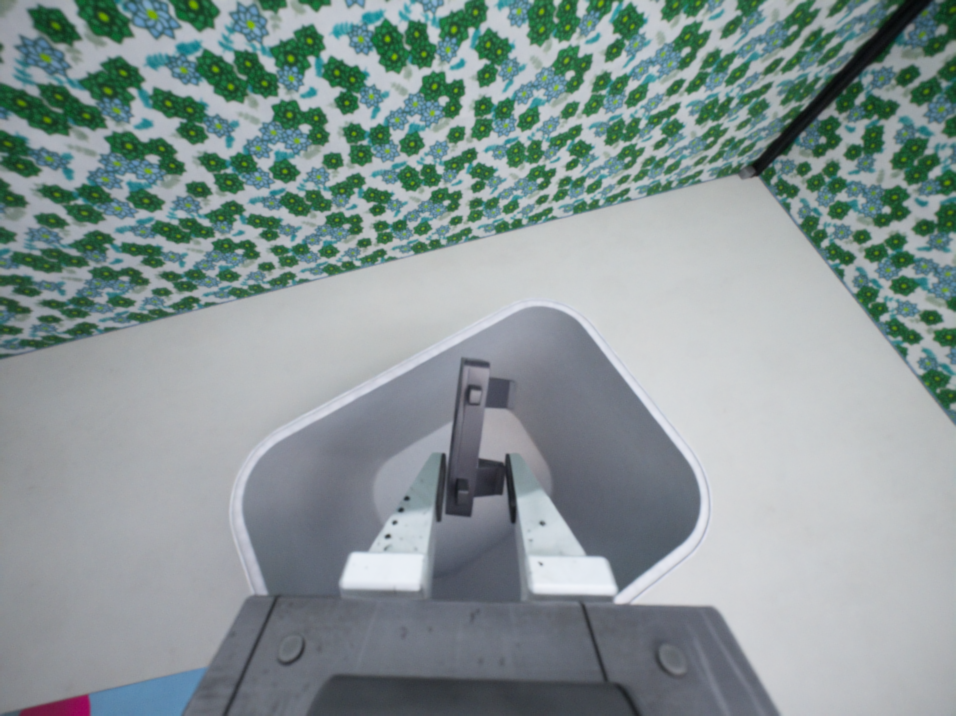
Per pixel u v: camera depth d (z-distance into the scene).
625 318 0.618
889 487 0.526
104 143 0.347
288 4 0.297
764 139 0.661
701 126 0.578
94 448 0.530
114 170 0.372
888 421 0.560
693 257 0.664
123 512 0.501
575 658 0.085
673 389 0.574
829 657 0.453
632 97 0.486
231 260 0.534
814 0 0.438
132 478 0.516
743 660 0.084
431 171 0.496
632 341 0.603
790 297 0.637
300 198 0.472
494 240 0.672
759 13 0.431
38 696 0.429
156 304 0.571
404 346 0.594
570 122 0.492
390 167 0.470
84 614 0.458
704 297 0.635
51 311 0.518
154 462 0.525
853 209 0.605
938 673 0.449
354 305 0.620
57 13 0.263
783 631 0.462
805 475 0.530
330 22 0.315
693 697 0.078
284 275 0.600
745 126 0.611
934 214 0.519
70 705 0.425
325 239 0.553
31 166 0.346
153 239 0.461
